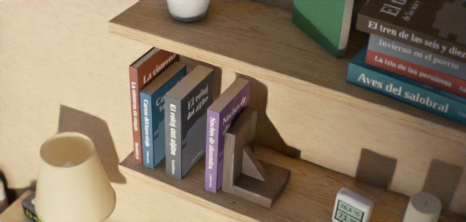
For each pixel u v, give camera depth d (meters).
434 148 1.148
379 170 1.237
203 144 1.292
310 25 1.054
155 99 1.183
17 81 1.656
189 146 1.231
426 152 1.161
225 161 1.178
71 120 1.624
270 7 1.150
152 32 1.054
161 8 1.128
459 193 1.171
